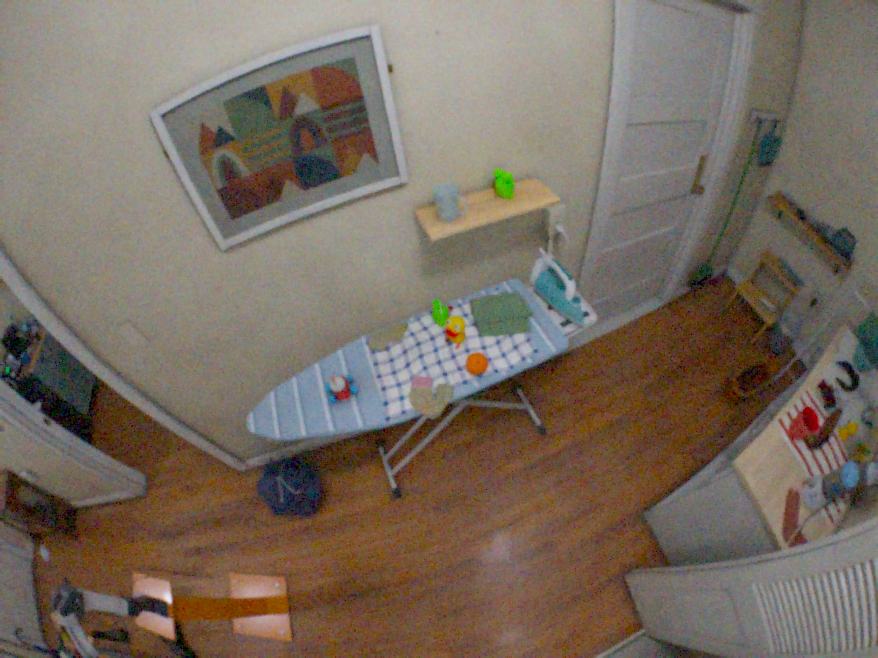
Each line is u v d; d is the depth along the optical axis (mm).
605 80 860
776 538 552
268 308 1079
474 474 1683
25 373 1417
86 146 477
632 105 1042
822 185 1129
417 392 1040
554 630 1109
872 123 537
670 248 1863
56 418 1610
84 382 2122
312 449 1851
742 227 1916
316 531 1553
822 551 254
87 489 1430
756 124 1178
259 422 1033
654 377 1859
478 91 802
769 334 1857
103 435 1996
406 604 1285
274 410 1057
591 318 1157
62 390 1788
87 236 625
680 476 1459
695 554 981
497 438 1791
